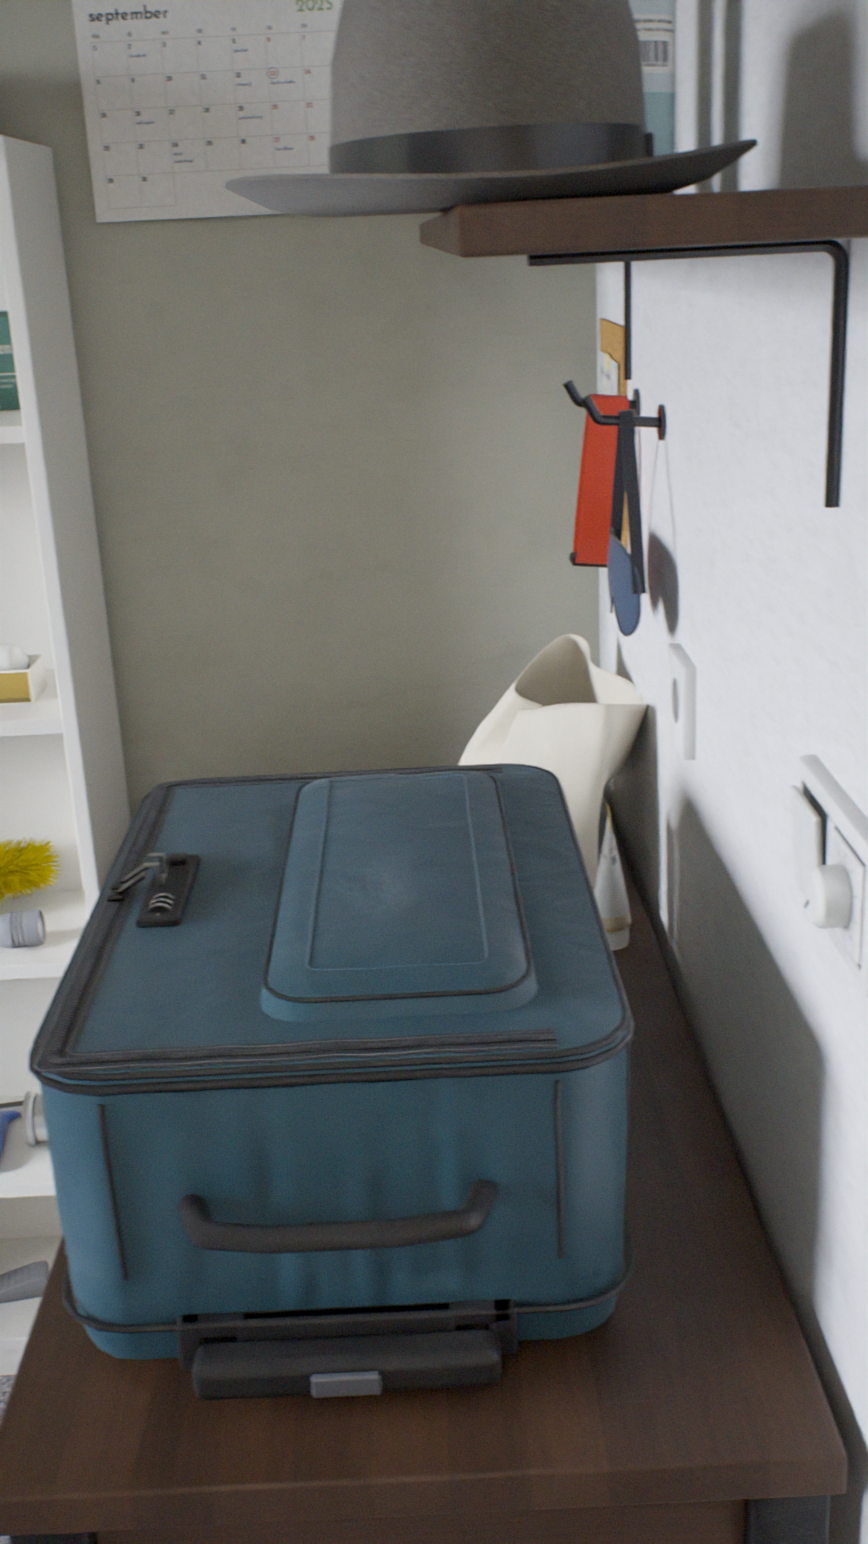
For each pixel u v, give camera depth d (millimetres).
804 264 871
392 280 1785
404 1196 891
